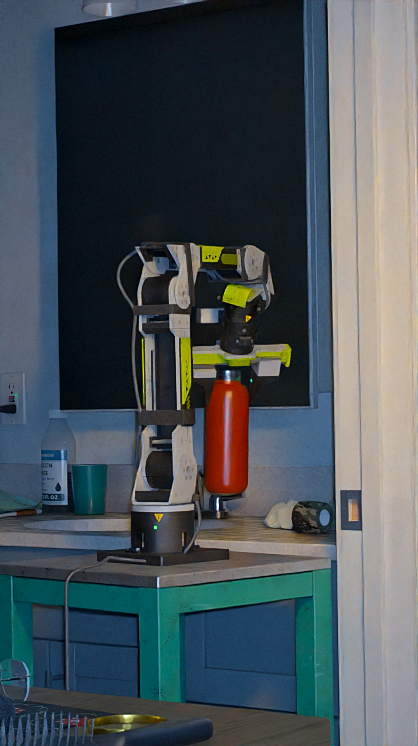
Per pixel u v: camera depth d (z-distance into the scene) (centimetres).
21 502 362.4
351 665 259.0
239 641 283.7
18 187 380.2
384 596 255.5
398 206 254.9
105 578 242.6
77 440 370.1
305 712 258.8
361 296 257.1
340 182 260.6
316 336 322.9
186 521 257.3
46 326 375.3
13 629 257.1
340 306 260.5
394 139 255.4
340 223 260.6
